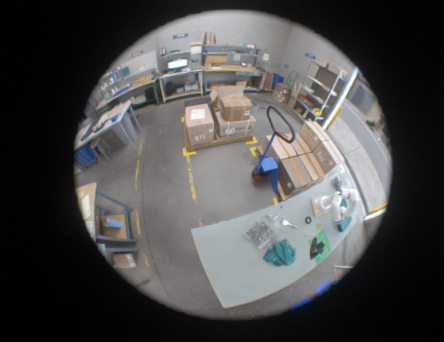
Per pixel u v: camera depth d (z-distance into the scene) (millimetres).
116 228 956
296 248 698
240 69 2638
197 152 2061
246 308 724
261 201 1715
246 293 481
